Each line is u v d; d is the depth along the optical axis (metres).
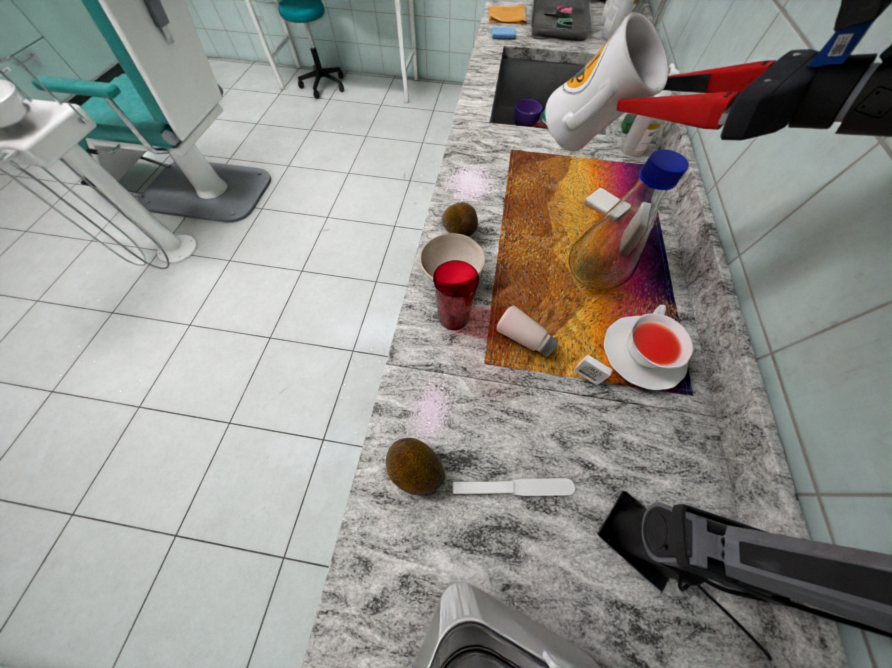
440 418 0.519
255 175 2.112
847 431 0.364
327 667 0.382
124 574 1.147
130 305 1.665
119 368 1.505
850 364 0.371
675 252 0.689
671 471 0.487
